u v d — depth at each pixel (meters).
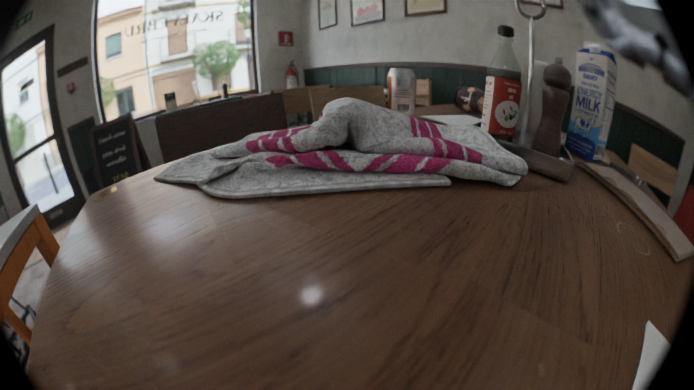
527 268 0.093
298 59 2.628
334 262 0.114
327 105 0.239
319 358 0.067
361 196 0.174
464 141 0.253
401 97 0.448
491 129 0.290
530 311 0.069
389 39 1.633
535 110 0.294
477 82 1.229
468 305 0.082
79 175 1.258
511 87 0.245
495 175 0.176
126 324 0.062
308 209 0.160
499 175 0.174
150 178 0.228
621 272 0.059
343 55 2.115
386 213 0.153
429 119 0.459
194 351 0.062
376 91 1.041
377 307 0.088
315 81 2.622
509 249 0.109
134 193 0.190
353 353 0.069
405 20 1.437
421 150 0.207
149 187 0.203
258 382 0.056
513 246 0.110
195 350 0.063
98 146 1.136
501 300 0.080
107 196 0.183
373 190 0.182
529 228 0.123
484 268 0.100
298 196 0.177
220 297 0.090
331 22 2.038
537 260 0.096
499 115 0.272
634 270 0.052
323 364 0.065
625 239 0.080
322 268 0.110
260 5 1.982
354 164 0.195
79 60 0.860
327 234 0.135
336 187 0.178
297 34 2.459
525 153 0.211
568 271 0.081
